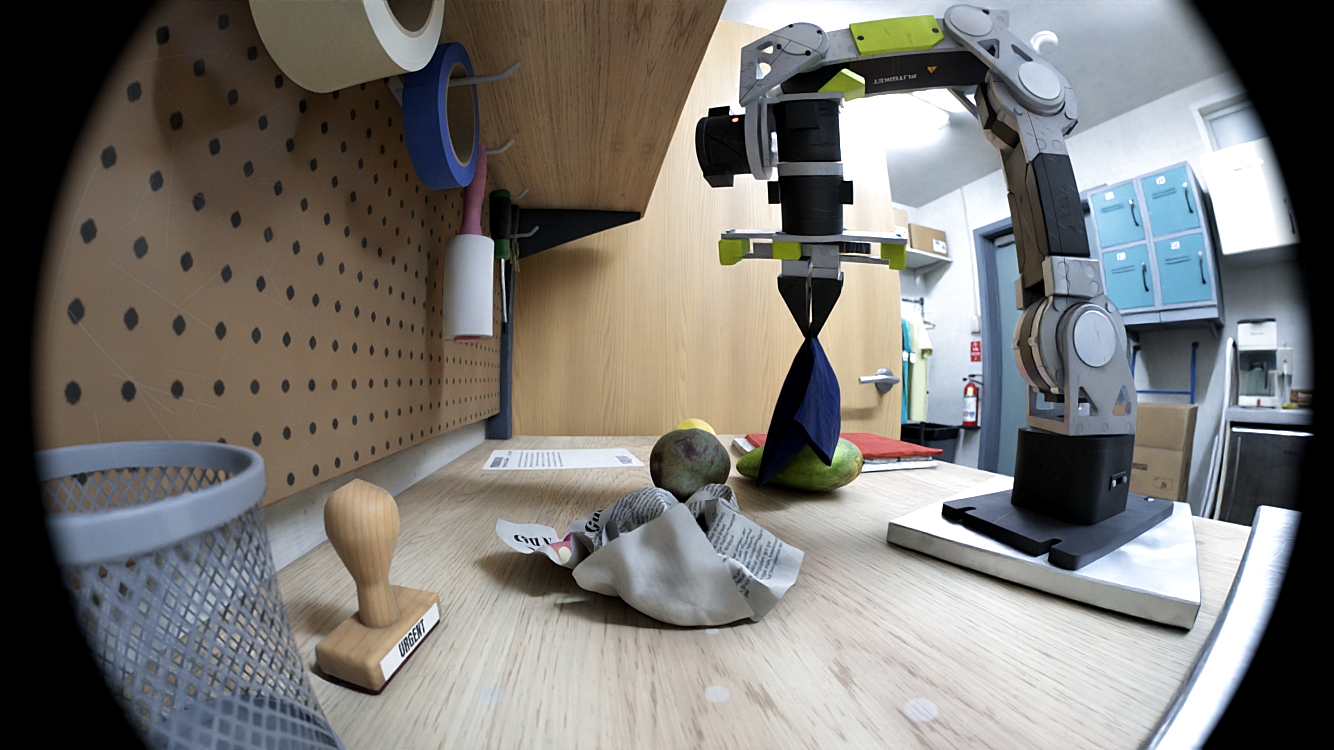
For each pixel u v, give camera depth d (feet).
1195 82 1.785
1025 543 0.577
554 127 1.552
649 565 0.577
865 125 3.226
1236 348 2.086
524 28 0.946
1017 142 0.722
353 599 0.509
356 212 0.712
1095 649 0.303
